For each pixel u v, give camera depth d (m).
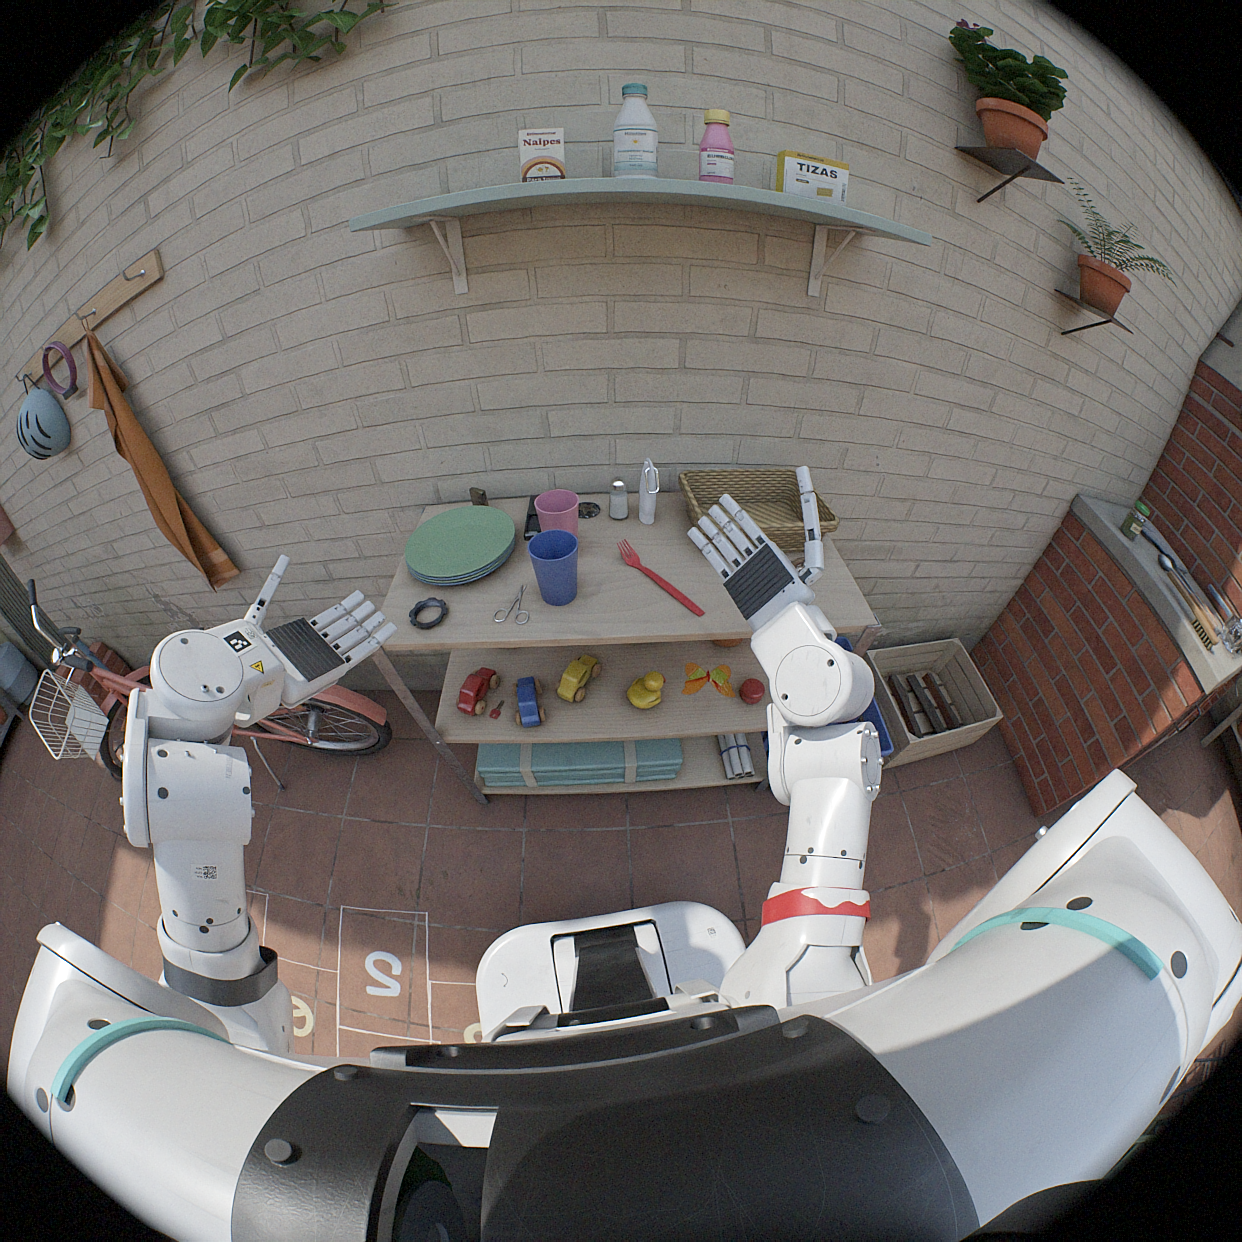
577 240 0.563
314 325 0.616
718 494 0.879
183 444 0.735
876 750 0.373
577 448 0.868
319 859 1.085
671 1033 0.081
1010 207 0.375
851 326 0.654
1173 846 0.058
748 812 1.201
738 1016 0.075
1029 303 0.522
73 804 1.003
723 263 0.590
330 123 0.330
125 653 1.353
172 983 0.155
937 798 1.153
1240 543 0.377
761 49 0.270
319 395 0.725
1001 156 0.260
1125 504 0.870
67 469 0.669
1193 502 0.572
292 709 1.168
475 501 0.882
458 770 1.043
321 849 1.108
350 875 1.063
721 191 0.375
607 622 0.686
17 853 0.695
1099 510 0.814
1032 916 0.061
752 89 0.338
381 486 0.904
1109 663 0.785
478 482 0.916
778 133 0.397
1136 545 0.704
